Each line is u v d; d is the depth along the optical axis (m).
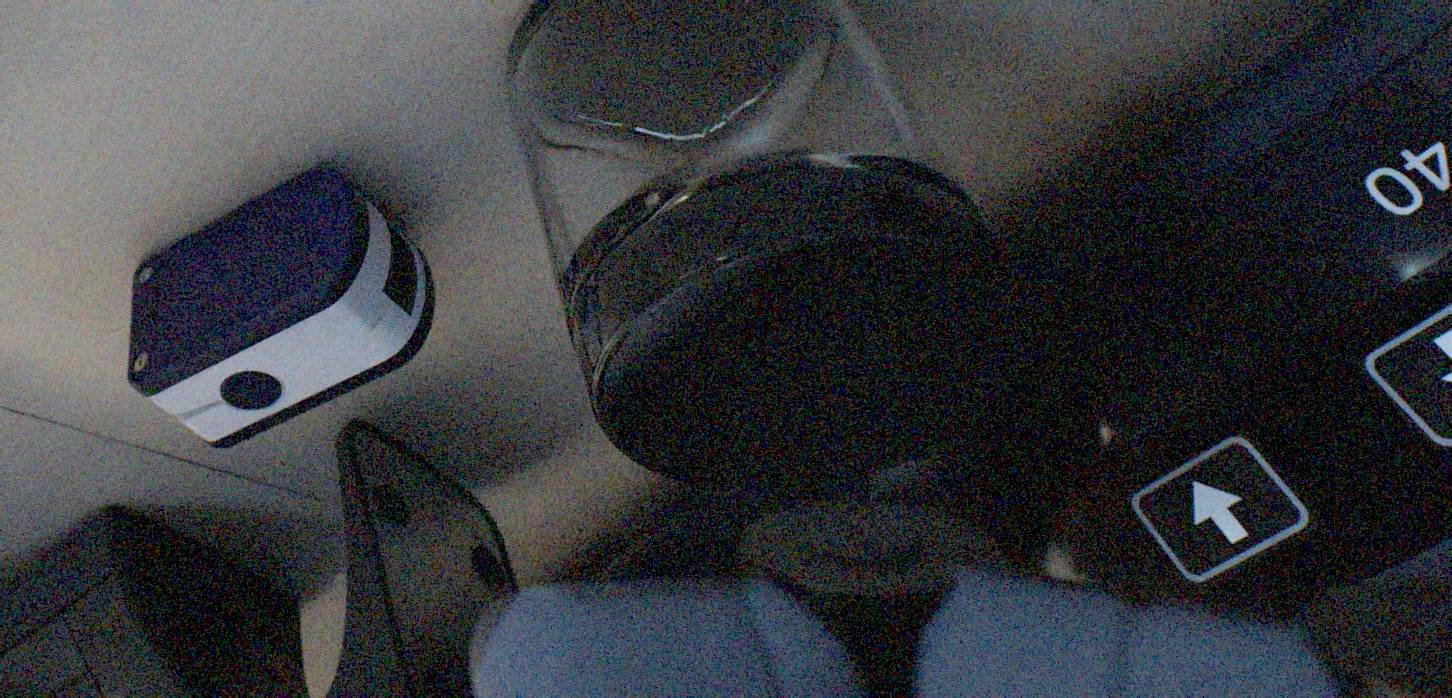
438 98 0.251
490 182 0.264
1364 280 0.202
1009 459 0.243
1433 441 0.188
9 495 0.339
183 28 0.241
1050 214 0.267
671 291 0.174
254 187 0.267
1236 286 0.216
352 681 0.263
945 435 0.193
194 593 0.335
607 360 0.184
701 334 0.180
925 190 0.175
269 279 0.248
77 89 0.251
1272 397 0.208
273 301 0.243
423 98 0.251
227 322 0.248
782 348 0.181
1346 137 0.207
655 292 0.176
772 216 0.172
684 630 0.061
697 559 0.303
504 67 0.246
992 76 0.245
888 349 0.181
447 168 0.262
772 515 0.069
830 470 0.199
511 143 0.258
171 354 0.253
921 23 0.237
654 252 0.179
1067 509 0.231
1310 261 0.208
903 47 0.241
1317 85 0.215
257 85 0.249
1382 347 0.195
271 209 0.261
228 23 0.240
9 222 0.274
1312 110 0.215
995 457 0.245
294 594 0.367
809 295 0.174
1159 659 0.052
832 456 0.197
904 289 0.173
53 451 0.326
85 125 0.257
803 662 0.059
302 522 0.344
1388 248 0.200
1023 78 0.245
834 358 0.183
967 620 0.057
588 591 0.063
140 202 0.270
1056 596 0.056
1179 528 0.214
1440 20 0.203
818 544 0.064
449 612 0.283
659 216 0.182
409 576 0.281
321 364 0.251
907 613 0.059
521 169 0.262
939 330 0.178
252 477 0.331
